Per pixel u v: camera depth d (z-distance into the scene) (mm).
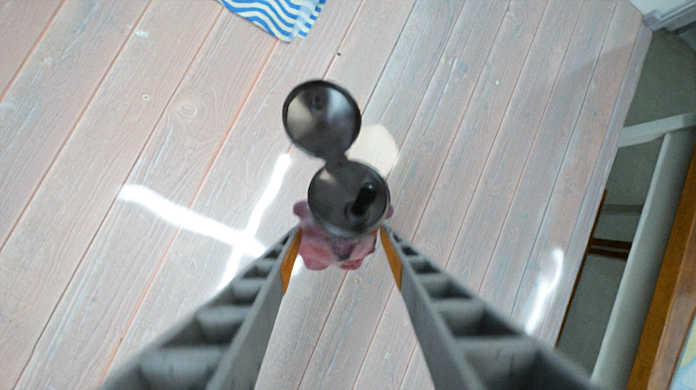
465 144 383
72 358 265
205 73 300
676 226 583
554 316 417
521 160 407
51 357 260
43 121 263
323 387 326
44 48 264
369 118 347
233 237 304
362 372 338
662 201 653
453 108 379
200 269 295
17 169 257
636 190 1569
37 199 260
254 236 309
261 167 313
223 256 301
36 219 260
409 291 91
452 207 375
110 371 272
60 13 268
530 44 416
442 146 373
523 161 408
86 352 268
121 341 275
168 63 291
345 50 341
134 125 282
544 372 57
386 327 347
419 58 367
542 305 411
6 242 254
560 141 427
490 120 394
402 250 120
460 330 76
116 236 276
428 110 369
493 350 58
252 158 311
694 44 1701
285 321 316
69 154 267
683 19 1577
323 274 328
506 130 401
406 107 361
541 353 58
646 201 683
